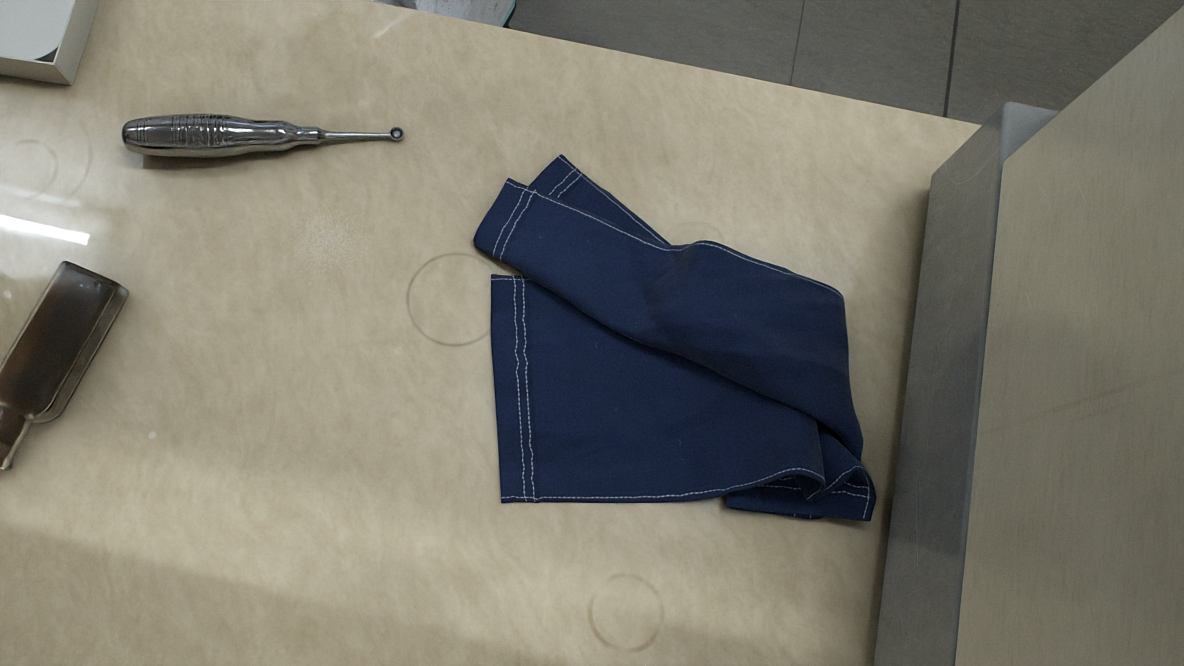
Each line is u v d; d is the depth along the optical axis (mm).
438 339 608
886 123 649
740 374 570
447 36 669
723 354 573
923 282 590
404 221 630
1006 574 413
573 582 566
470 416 594
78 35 657
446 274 620
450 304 614
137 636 558
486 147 645
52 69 640
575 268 606
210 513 578
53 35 655
